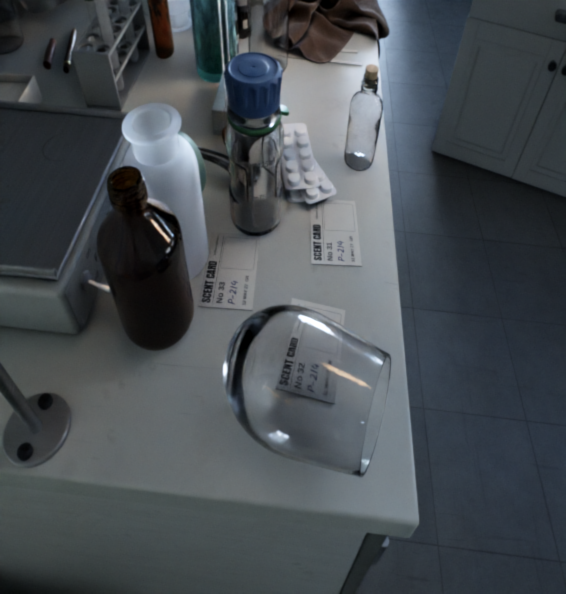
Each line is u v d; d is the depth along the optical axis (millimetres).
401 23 2847
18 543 522
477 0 1676
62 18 748
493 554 1160
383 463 350
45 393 365
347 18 769
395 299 440
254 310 427
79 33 721
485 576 1132
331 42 724
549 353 1506
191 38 723
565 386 1438
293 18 753
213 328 415
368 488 339
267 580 522
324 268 459
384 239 485
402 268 1697
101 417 364
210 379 385
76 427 358
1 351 395
